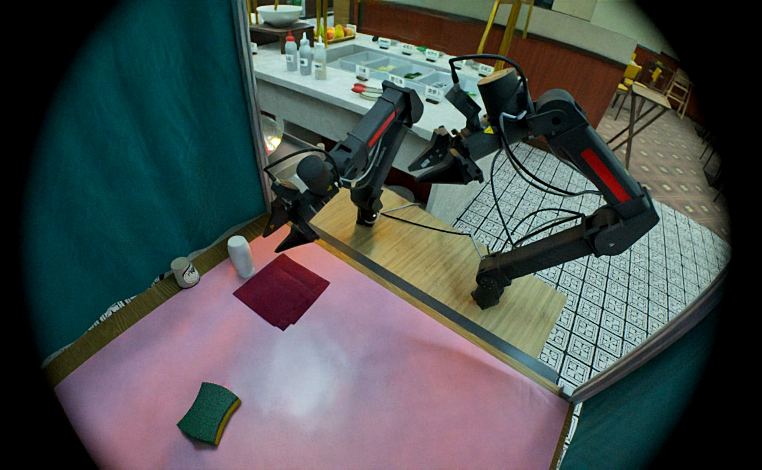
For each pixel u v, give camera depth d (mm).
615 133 3804
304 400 525
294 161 992
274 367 560
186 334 586
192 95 550
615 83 2433
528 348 709
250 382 537
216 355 564
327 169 655
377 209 904
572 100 442
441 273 849
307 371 561
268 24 1826
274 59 1696
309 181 636
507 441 499
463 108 451
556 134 455
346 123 1442
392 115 744
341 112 1421
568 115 431
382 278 727
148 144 525
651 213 453
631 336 1639
